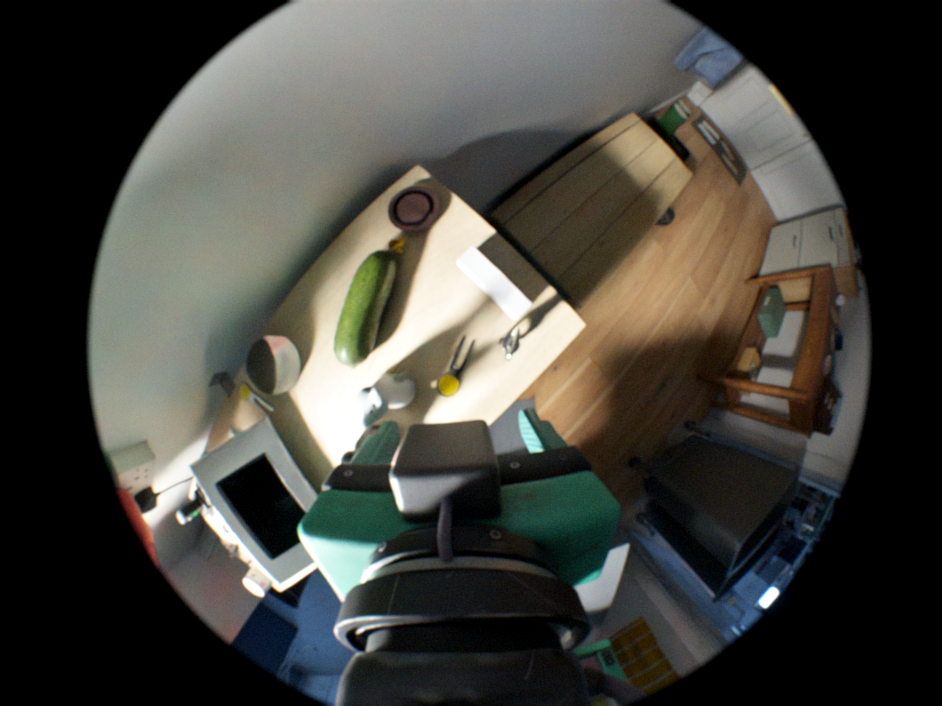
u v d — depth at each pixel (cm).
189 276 14.6
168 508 23.0
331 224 30.3
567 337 32.9
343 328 26.4
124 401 9.8
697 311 128.2
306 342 30.7
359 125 19.6
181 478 27.0
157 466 18.2
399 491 6.7
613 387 125.6
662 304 126.1
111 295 5.7
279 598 81.4
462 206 31.4
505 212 73.9
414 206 29.8
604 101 55.9
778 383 89.6
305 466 31.2
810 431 49.6
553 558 6.6
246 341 30.8
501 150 48.9
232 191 13.6
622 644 50.8
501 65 22.8
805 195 82.9
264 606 114.2
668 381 128.1
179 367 18.8
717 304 129.5
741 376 102.0
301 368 30.8
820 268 59.3
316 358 30.9
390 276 28.3
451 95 24.1
